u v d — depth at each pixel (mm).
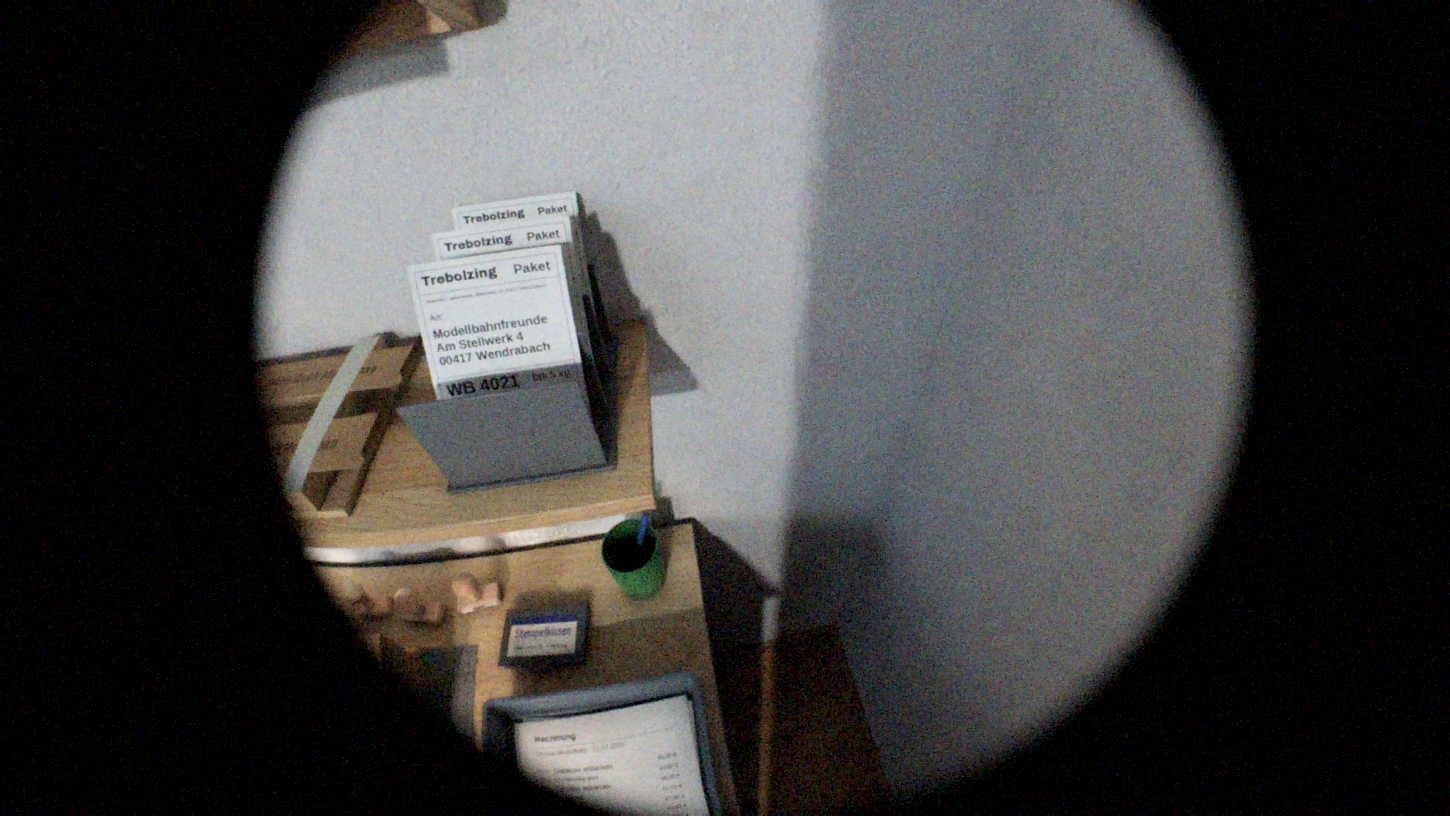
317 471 263
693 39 307
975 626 541
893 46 339
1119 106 279
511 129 314
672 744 442
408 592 505
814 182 397
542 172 339
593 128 329
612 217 375
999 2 331
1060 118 333
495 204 335
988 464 492
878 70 349
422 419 244
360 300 361
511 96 301
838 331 518
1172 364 270
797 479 695
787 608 1065
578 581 599
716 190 381
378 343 364
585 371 308
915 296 512
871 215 432
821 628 1233
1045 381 394
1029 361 412
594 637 541
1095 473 345
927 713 695
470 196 335
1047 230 368
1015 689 457
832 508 782
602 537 676
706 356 495
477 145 315
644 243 396
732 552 802
